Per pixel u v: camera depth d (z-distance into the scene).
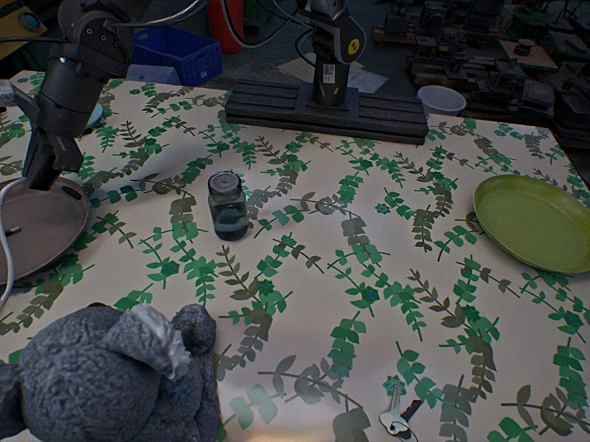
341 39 0.551
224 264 0.468
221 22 2.711
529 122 2.052
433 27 3.025
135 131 0.659
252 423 0.343
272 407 0.354
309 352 0.395
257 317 0.420
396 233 0.524
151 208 0.529
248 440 0.333
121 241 0.484
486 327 0.428
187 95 0.759
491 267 0.491
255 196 0.559
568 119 2.039
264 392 0.363
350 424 0.347
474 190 0.601
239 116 0.685
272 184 0.581
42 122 0.386
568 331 0.430
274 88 0.722
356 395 0.366
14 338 0.384
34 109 0.378
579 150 2.264
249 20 3.048
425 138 0.700
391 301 0.445
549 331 0.428
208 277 0.453
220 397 0.357
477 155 0.672
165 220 0.514
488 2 3.059
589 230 0.532
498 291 0.464
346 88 0.663
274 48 3.057
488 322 0.432
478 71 2.672
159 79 1.652
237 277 0.456
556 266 0.491
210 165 0.604
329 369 0.383
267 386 0.367
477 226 0.543
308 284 0.455
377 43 3.156
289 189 0.575
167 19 0.347
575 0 4.922
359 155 0.649
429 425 0.350
